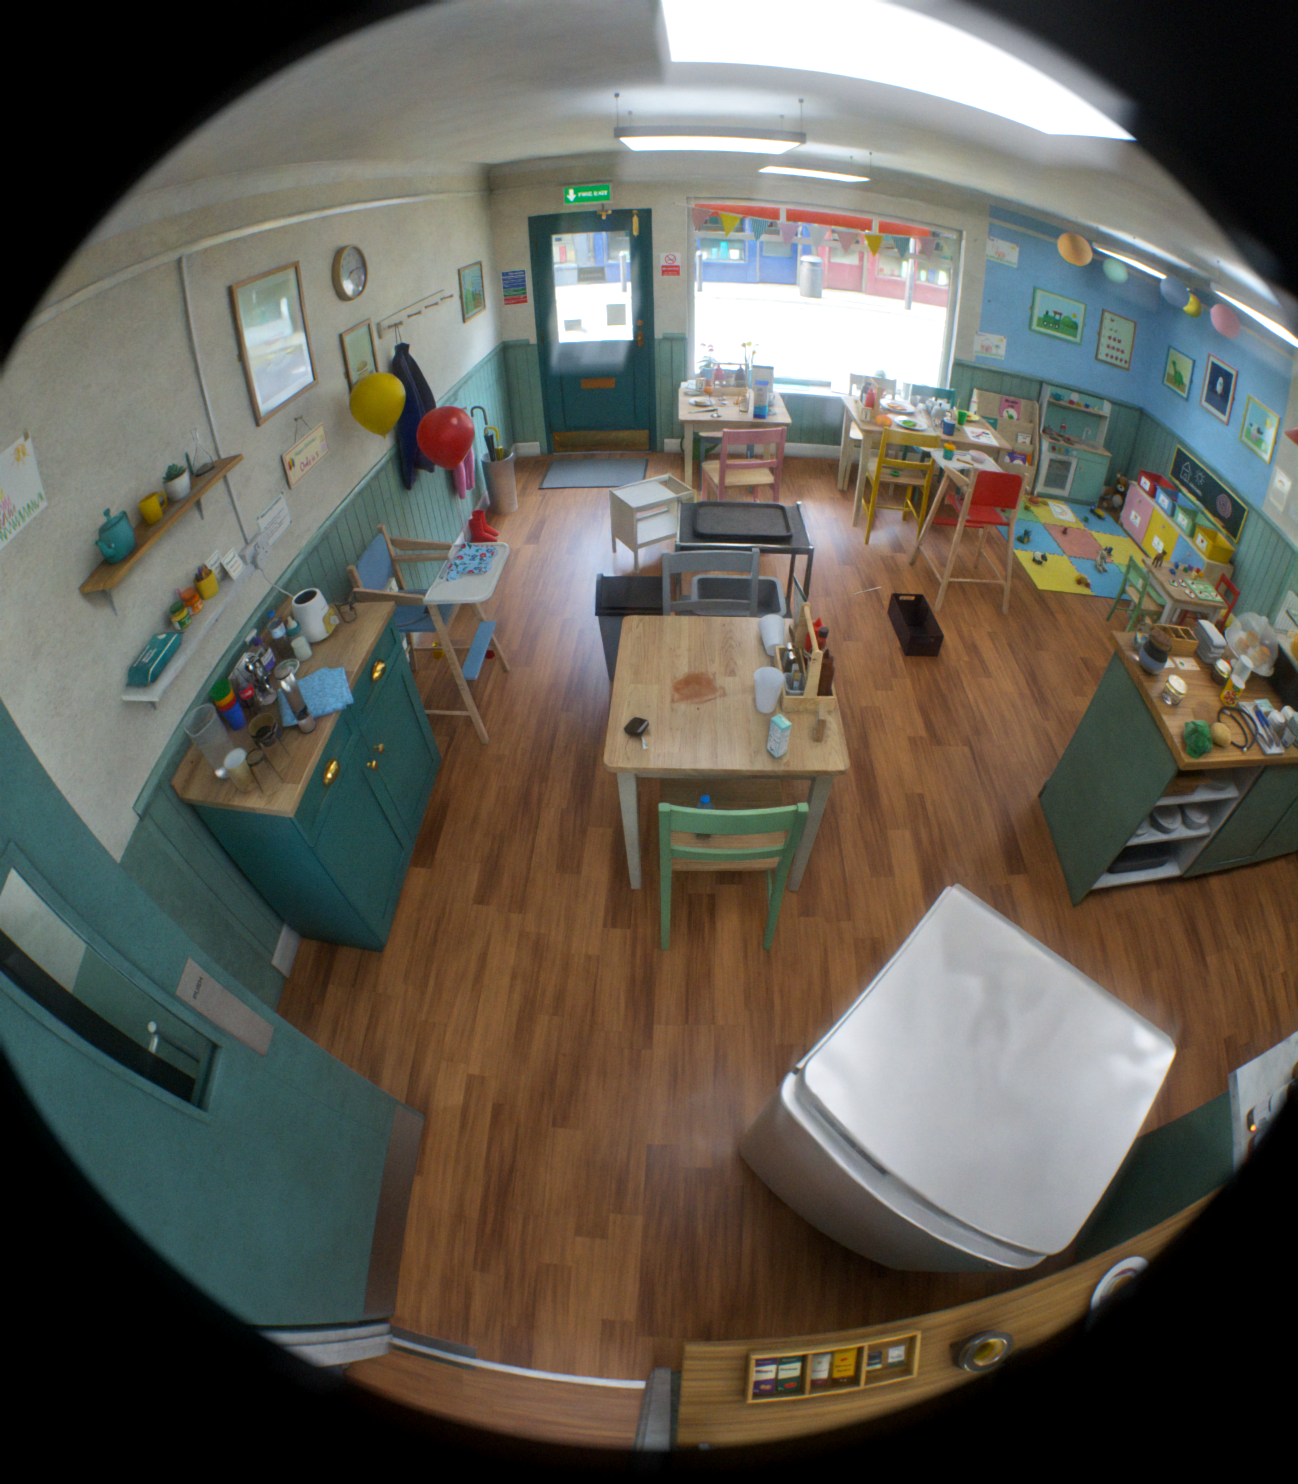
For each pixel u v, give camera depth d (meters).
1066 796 2.366
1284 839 1.970
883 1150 0.904
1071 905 2.222
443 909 2.335
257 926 1.938
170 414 1.355
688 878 2.435
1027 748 2.841
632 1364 1.126
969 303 4.042
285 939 2.093
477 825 2.618
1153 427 4.213
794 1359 0.636
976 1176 0.833
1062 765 2.417
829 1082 1.011
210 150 0.731
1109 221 2.184
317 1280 0.893
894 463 3.724
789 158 3.372
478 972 2.154
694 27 0.378
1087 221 2.673
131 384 1.142
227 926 1.758
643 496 3.724
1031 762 2.778
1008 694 3.110
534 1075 1.886
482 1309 1.253
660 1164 1.668
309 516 2.282
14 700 0.892
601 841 2.562
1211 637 1.833
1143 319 3.697
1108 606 3.712
